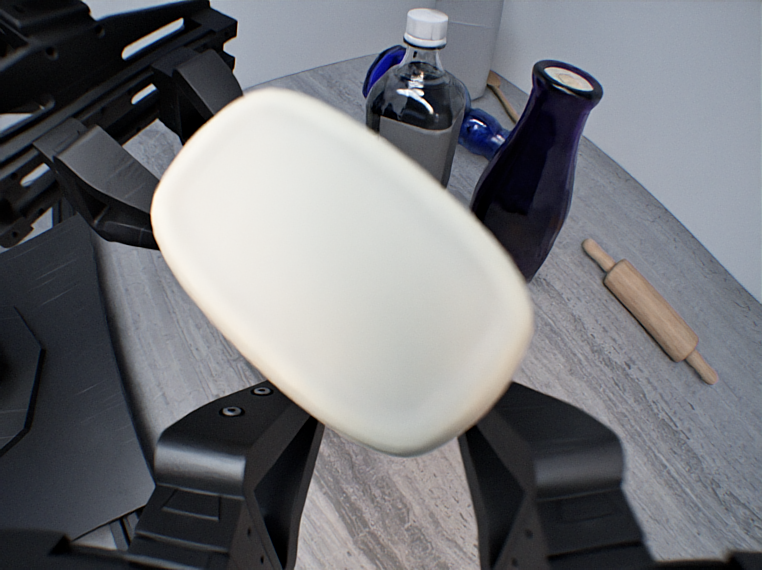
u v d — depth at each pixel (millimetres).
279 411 88
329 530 306
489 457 108
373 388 59
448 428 58
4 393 296
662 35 433
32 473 269
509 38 668
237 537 61
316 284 61
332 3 617
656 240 514
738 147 415
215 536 59
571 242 497
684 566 53
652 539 297
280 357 59
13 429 279
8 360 314
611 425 365
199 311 414
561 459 66
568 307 441
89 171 116
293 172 63
